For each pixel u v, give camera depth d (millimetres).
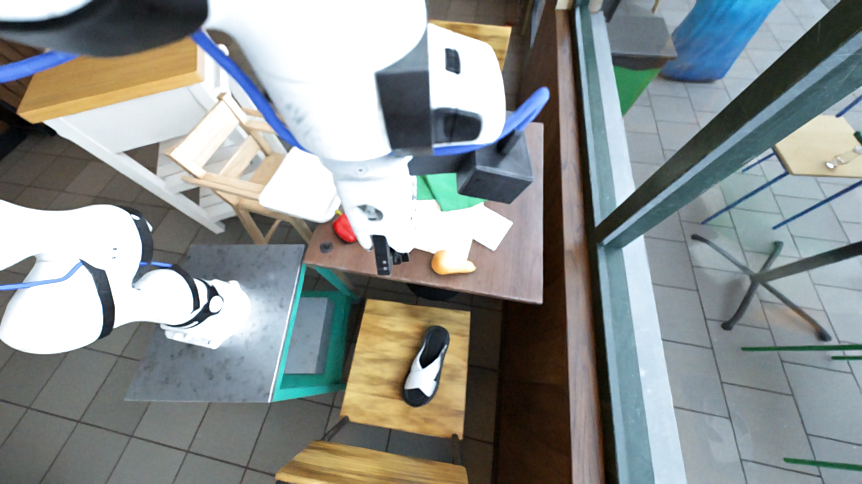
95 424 1290
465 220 832
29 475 1212
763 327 1365
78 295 416
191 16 90
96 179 1976
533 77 1615
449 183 893
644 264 749
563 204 829
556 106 1049
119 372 1388
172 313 572
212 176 953
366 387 895
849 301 1404
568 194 844
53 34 86
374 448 1207
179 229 1758
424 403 842
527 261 771
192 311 607
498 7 2816
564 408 617
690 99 2107
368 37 104
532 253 781
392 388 891
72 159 2076
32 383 1381
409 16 112
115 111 1018
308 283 1561
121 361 1411
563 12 1306
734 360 1306
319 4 92
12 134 2128
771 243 1561
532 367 866
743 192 1718
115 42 95
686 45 1986
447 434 830
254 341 727
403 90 119
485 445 1197
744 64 2266
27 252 362
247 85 140
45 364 1419
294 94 118
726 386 1260
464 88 137
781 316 1385
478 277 755
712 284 1470
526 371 917
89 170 2019
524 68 2234
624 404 565
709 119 2006
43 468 1221
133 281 526
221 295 691
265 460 1203
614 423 551
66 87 969
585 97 982
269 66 111
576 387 614
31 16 83
